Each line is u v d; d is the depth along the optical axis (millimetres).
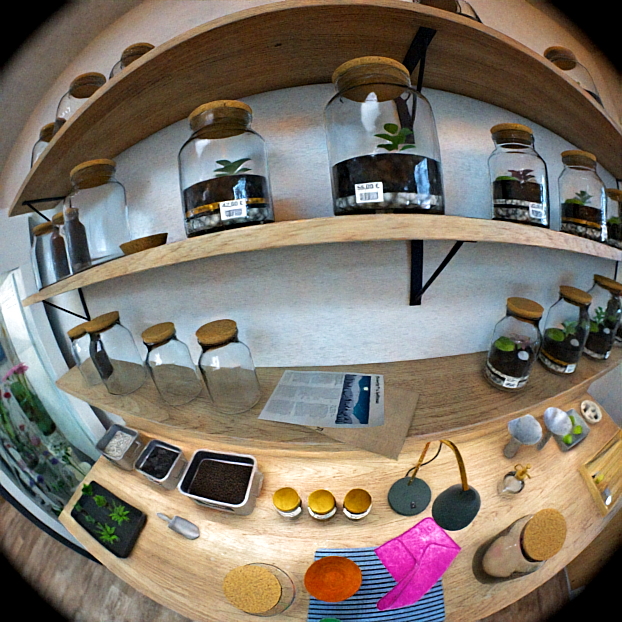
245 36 135
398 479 501
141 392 422
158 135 332
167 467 513
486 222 172
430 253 386
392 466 548
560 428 340
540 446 387
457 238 183
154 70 142
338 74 186
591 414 345
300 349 487
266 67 216
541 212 185
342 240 197
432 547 279
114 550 209
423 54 145
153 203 393
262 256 420
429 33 108
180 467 533
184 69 168
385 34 134
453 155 308
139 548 257
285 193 373
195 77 197
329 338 471
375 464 567
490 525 267
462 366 412
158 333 359
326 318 455
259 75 236
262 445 318
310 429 330
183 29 198
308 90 291
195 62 162
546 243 164
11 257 305
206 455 561
